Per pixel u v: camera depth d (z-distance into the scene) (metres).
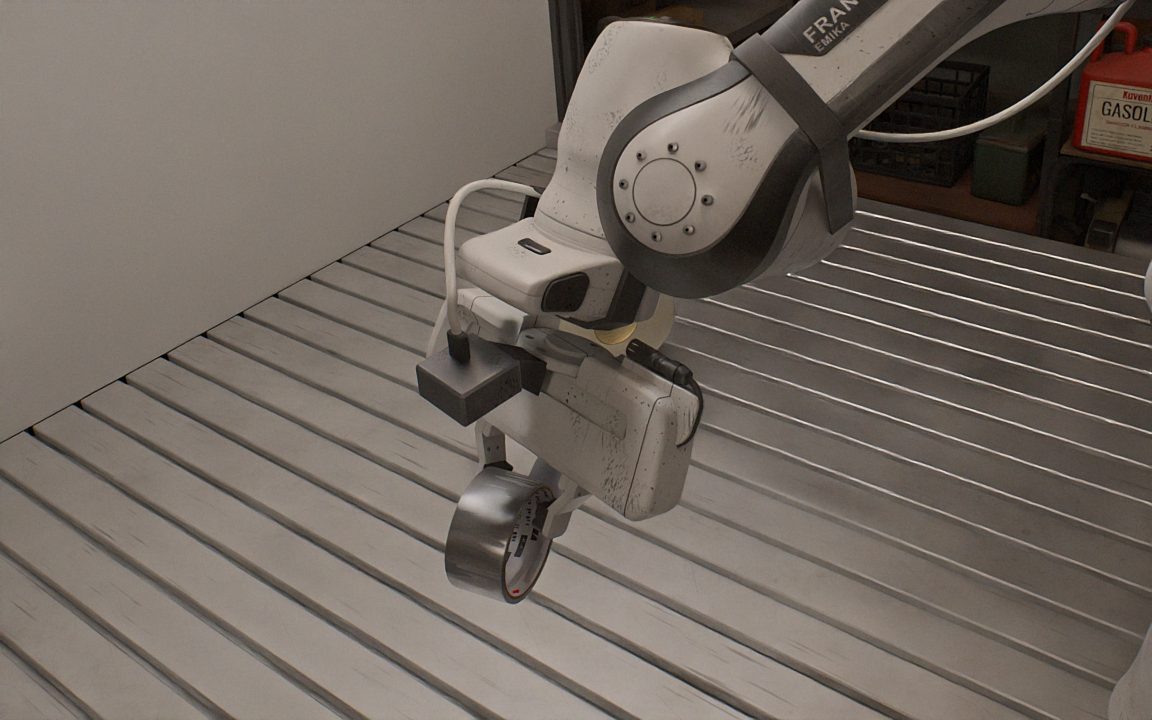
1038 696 0.772
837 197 0.508
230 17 1.230
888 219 1.501
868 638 0.833
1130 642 0.813
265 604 0.883
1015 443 1.035
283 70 1.309
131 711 0.792
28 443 1.099
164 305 1.234
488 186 0.607
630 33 0.578
